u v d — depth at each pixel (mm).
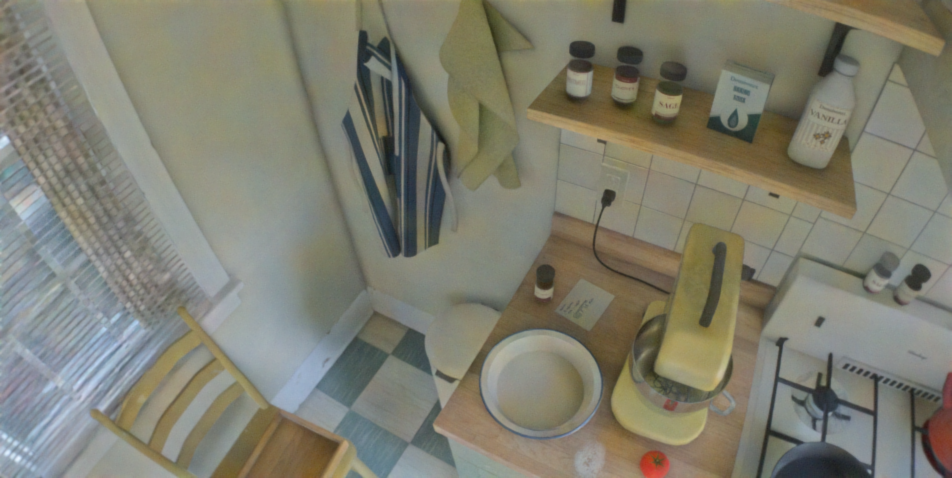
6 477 826
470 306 1685
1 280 864
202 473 1517
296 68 1406
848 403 942
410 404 1956
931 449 864
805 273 965
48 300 994
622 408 955
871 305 909
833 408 952
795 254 1014
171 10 969
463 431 967
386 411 1933
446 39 995
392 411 1933
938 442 818
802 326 1040
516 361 1073
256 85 1291
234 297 1451
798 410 978
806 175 709
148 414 1245
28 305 892
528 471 905
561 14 930
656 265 1233
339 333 2084
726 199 1019
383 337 2187
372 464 1774
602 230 1253
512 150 1149
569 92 845
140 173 1028
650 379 986
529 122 1156
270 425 1384
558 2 915
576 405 994
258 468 1318
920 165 736
